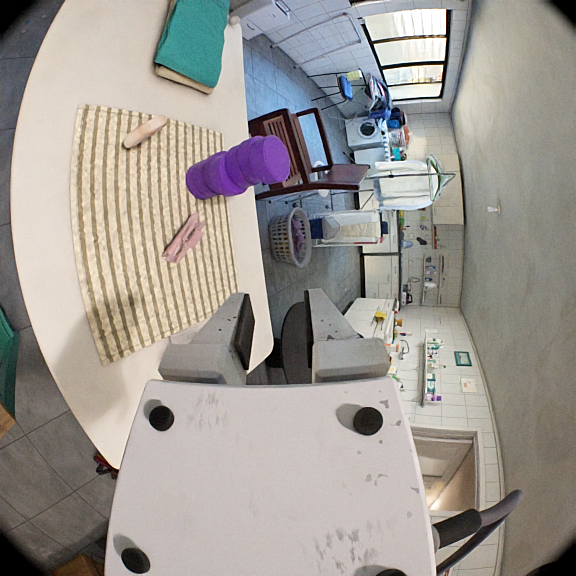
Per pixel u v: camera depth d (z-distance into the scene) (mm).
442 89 2667
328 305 89
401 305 4927
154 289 396
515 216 1588
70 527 361
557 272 926
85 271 278
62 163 217
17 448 337
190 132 428
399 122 3687
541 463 602
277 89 1972
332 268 3444
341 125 3929
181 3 229
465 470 1873
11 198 153
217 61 376
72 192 242
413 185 2151
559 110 490
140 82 293
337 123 3711
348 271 4215
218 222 535
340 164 1516
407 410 2165
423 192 2105
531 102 753
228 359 68
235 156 364
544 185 964
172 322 433
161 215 399
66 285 252
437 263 4490
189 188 442
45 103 151
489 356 2238
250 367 664
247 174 377
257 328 692
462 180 3652
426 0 841
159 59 269
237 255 606
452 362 2768
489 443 1384
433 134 3735
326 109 3225
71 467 551
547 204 975
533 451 754
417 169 2061
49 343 221
